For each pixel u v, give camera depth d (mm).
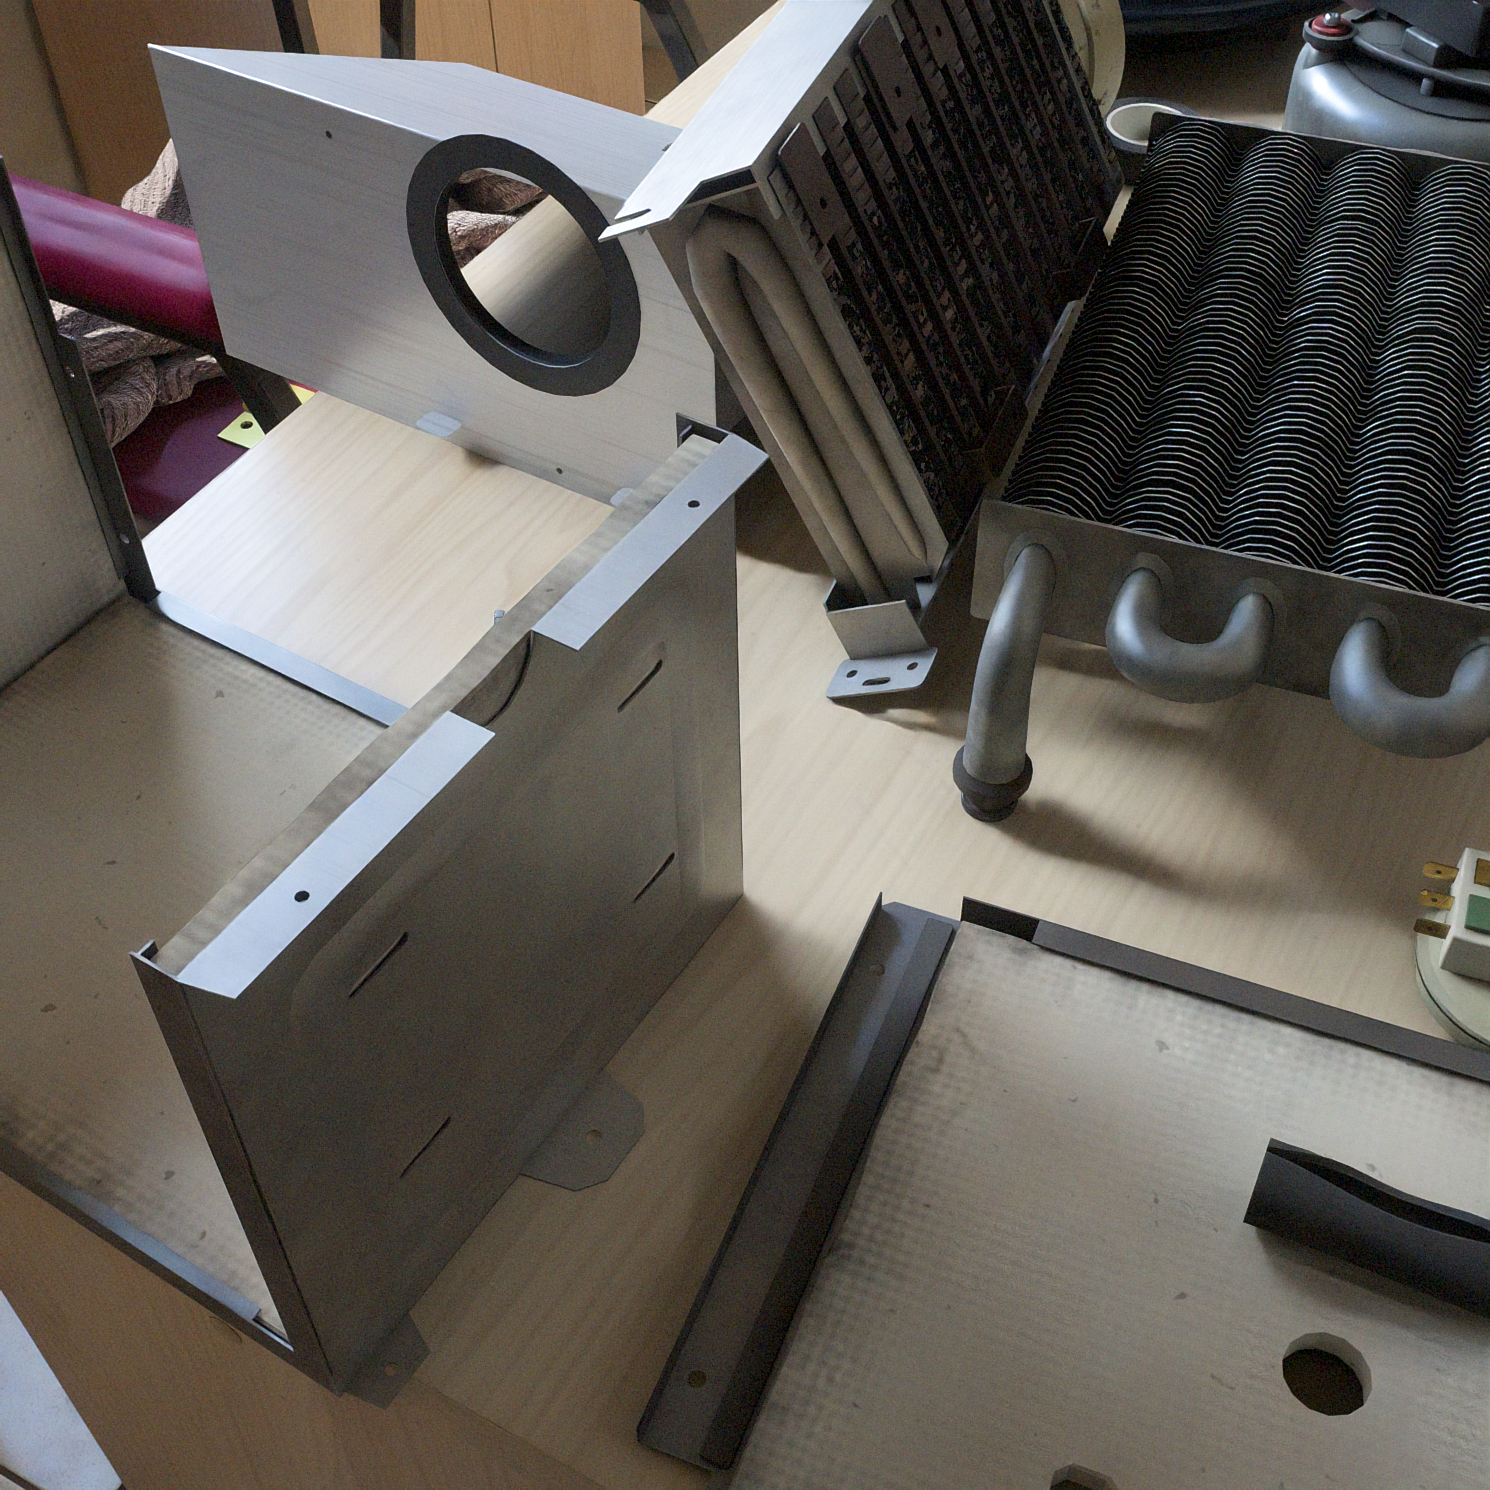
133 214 1089
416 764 424
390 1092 482
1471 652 593
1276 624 614
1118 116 966
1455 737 577
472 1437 536
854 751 690
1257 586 607
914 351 667
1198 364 676
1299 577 601
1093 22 852
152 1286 692
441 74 875
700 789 577
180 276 1045
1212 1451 497
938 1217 545
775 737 696
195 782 670
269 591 755
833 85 631
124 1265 693
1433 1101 568
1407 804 668
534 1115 566
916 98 670
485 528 779
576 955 547
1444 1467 493
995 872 651
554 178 685
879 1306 526
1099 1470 494
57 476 690
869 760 687
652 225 587
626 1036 605
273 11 1688
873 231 640
